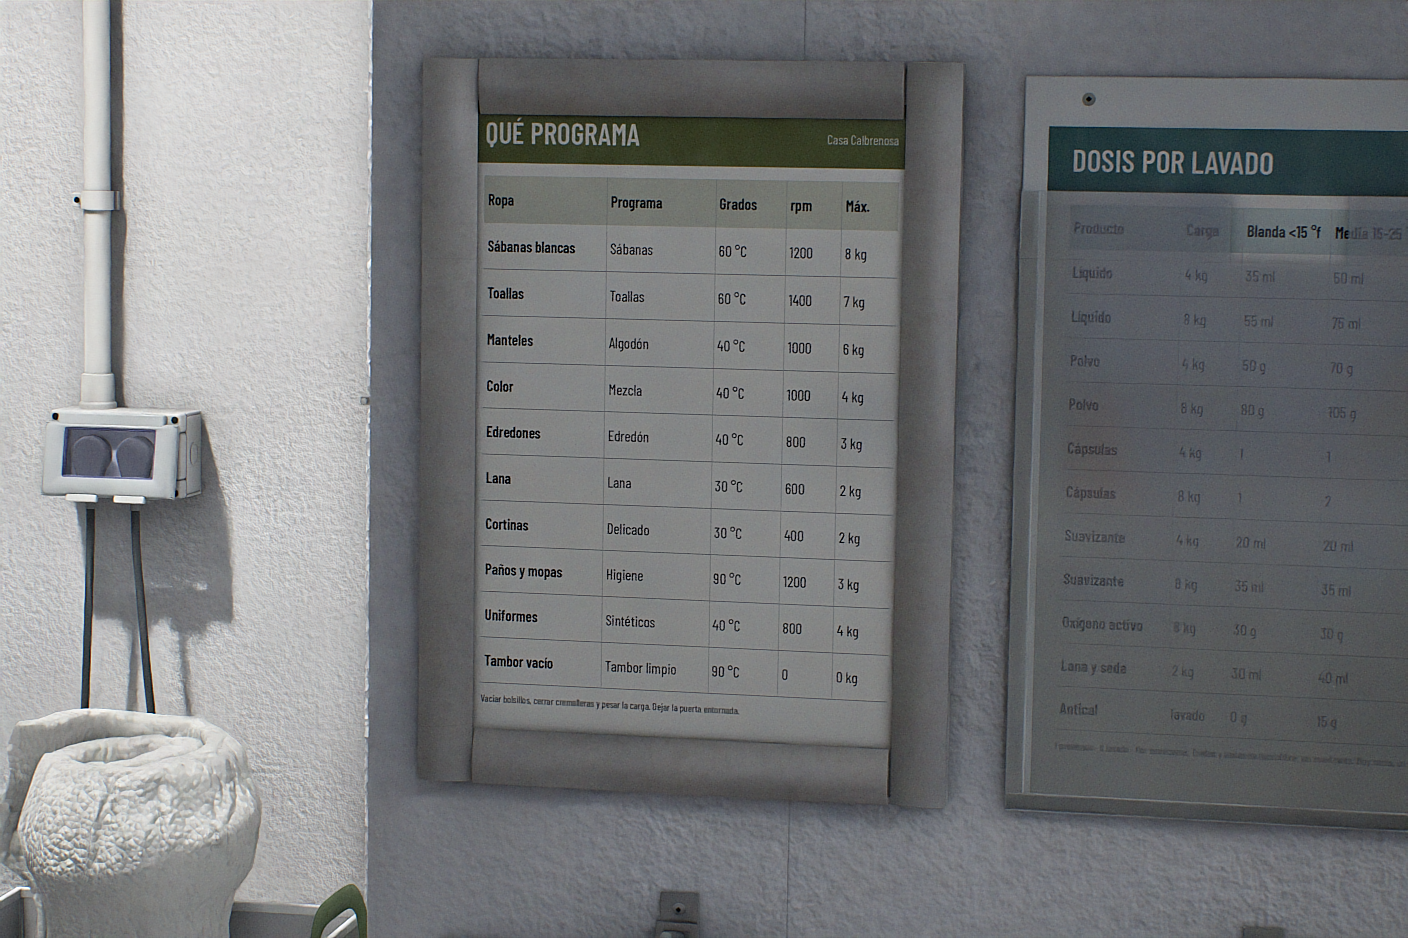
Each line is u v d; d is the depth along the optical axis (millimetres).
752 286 1325
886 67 1299
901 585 1321
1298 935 1313
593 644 1355
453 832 1381
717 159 1322
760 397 1329
